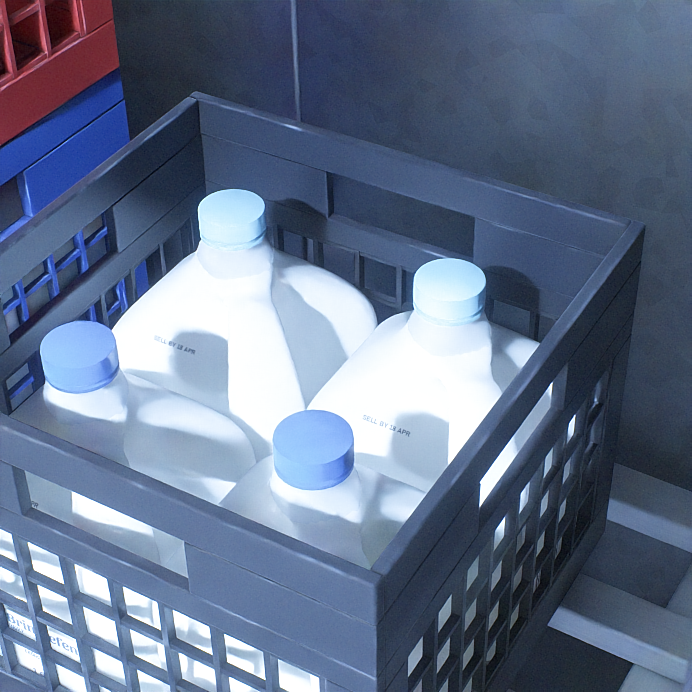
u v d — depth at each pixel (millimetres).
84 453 744
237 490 845
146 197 994
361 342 1019
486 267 964
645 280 1043
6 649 911
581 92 983
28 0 1048
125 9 1165
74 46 998
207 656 795
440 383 895
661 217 1006
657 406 1104
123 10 1167
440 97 1048
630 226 887
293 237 1210
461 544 766
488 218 940
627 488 1110
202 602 757
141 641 860
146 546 836
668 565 1193
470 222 1099
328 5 1055
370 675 716
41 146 1005
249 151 1015
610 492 1107
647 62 944
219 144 1026
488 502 804
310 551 691
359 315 1012
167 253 1307
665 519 1087
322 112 1116
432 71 1039
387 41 1045
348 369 928
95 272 972
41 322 935
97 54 1021
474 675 896
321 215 1015
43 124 999
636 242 882
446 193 946
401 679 750
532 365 790
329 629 711
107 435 839
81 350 832
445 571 757
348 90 1090
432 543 724
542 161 1032
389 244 997
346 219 1013
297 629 726
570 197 1037
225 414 994
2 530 885
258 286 942
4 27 935
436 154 1080
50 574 896
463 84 1031
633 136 981
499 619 902
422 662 790
